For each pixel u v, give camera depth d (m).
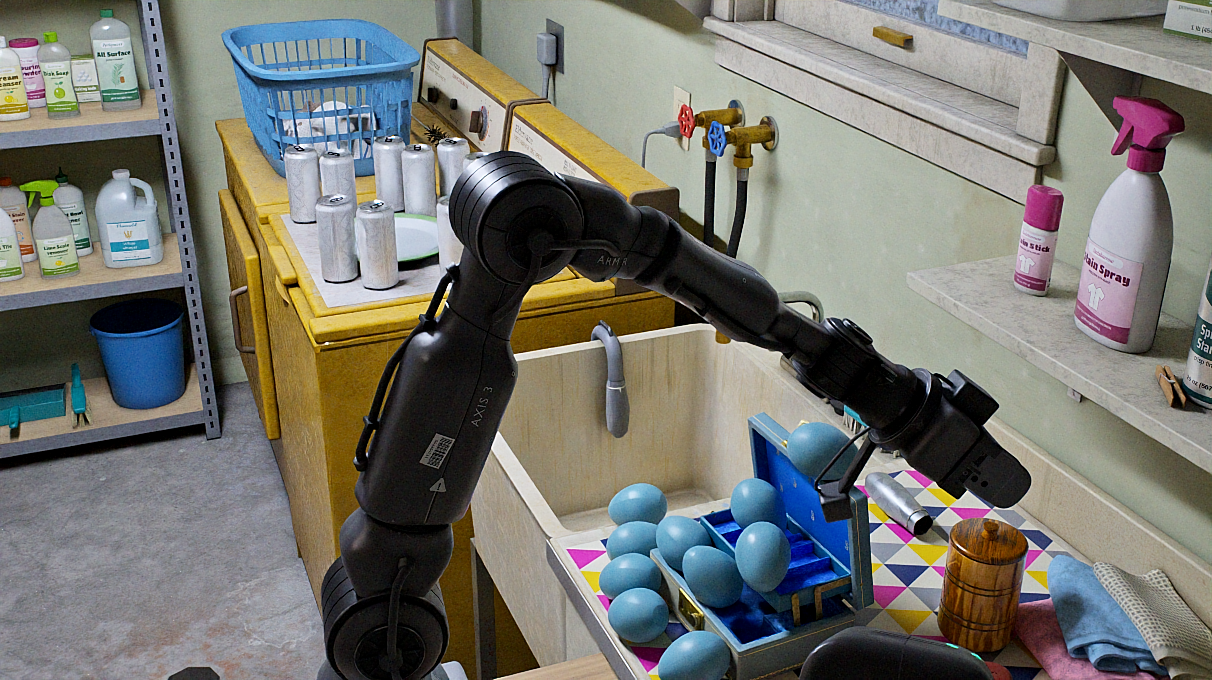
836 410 1.946
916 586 1.480
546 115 2.692
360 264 2.218
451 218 0.782
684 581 1.400
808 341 0.906
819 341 0.913
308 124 2.913
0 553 3.076
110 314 3.590
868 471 1.720
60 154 3.455
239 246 2.882
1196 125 1.302
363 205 2.195
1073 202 1.486
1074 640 1.311
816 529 1.410
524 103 2.771
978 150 1.615
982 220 1.648
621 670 1.375
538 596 1.825
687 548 1.398
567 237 0.758
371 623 0.823
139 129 3.179
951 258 1.723
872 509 1.631
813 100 1.969
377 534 0.817
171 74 3.483
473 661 2.477
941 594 1.386
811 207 2.049
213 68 3.520
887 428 0.953
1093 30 1.185
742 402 2.171
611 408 2.177
